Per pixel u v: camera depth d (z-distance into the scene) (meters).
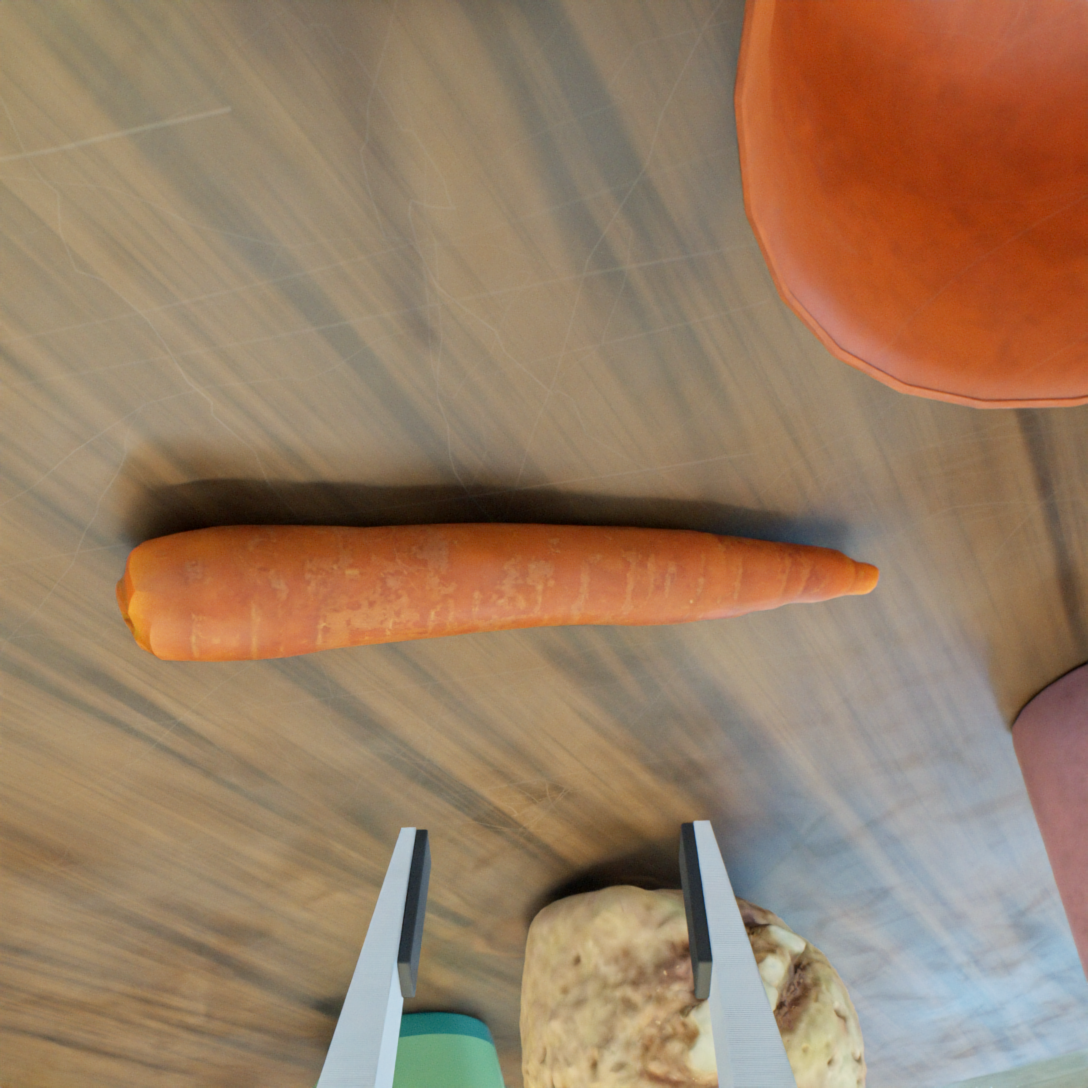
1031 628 0.323
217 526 0.256
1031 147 0.177
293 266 0.205
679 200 0.202
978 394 0.170
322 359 0.222
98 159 0.185
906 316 0.165
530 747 0.348
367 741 0.336
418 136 0.187
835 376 0.239
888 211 0.168
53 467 0.237
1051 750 0.346
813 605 0.304
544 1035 0.418
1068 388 0.171
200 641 0.246
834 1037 0.394
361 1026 0.163
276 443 0.238
